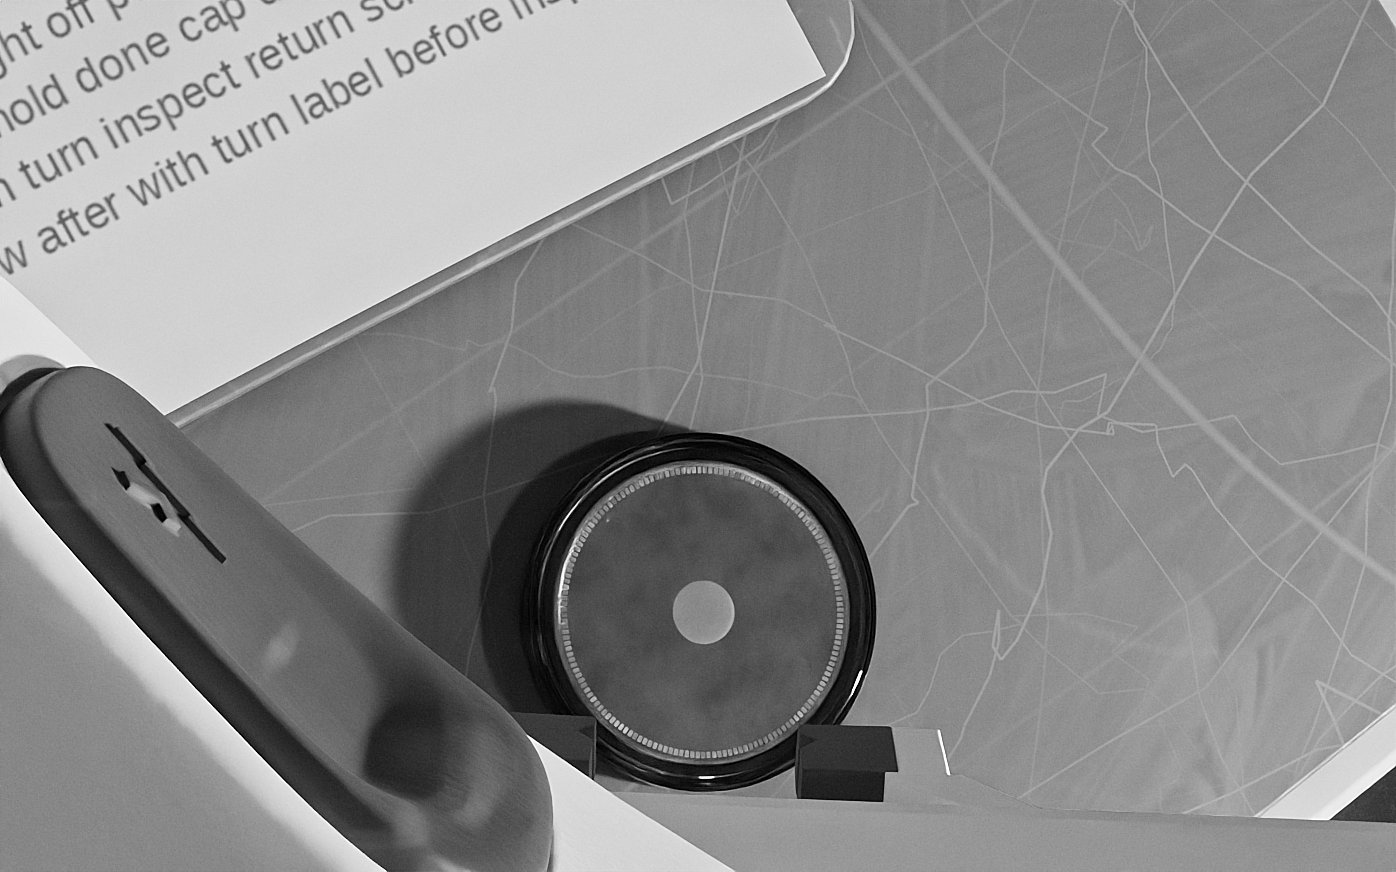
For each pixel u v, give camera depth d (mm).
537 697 348
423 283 339
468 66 339
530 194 342
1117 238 372
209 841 109
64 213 324
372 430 340
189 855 109
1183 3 375
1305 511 382
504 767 127
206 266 330
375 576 341
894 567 363
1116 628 373
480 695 133
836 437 360
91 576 111
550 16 343
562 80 343
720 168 354
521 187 342
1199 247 376
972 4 365
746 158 355
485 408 345
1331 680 384
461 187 340
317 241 334
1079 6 370
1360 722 385
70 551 111
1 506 109
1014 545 368
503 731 131
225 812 109
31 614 109
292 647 124
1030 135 368
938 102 363
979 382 366
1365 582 385
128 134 326
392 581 342
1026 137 368
